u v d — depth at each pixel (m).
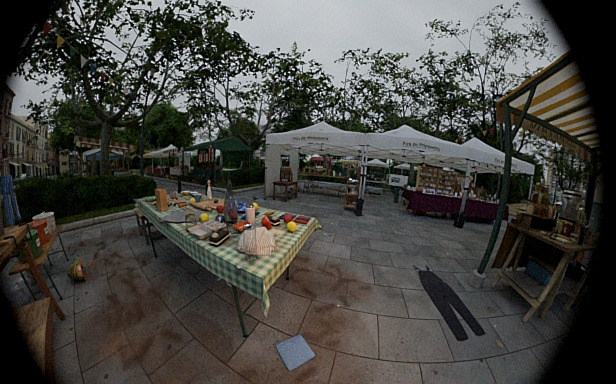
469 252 1.492
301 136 4.108
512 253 0.593
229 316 0.871
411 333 0.661
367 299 1.092
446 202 3.096
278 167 5.606
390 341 0.650
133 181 2.614
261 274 0.522
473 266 1.156
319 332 0.806
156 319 0.631
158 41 2.067
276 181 4.860
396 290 1.144
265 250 0.680
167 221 0.832
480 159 2.164
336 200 5.461
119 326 0.421
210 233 0.758
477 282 0.821
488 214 2.434
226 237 0.752
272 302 1.077
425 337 0.588
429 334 0.598
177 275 1.153
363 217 3.539
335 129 4.379
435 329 0.616
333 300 1.117
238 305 0.669
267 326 0.840
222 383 0.393
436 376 0.299
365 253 1.899
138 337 0.438
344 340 0.727
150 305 0.717
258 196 5.375
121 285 0.742
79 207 1.367
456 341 0.444
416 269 1.401
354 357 0.591
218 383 0.387
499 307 0.459
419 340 0.584
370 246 2.092
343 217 3.505
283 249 0.722
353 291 1.212
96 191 1.730
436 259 1.531
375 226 2.931
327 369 0.534
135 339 0.413
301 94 8.041
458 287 0.933
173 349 0.485
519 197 3.928
